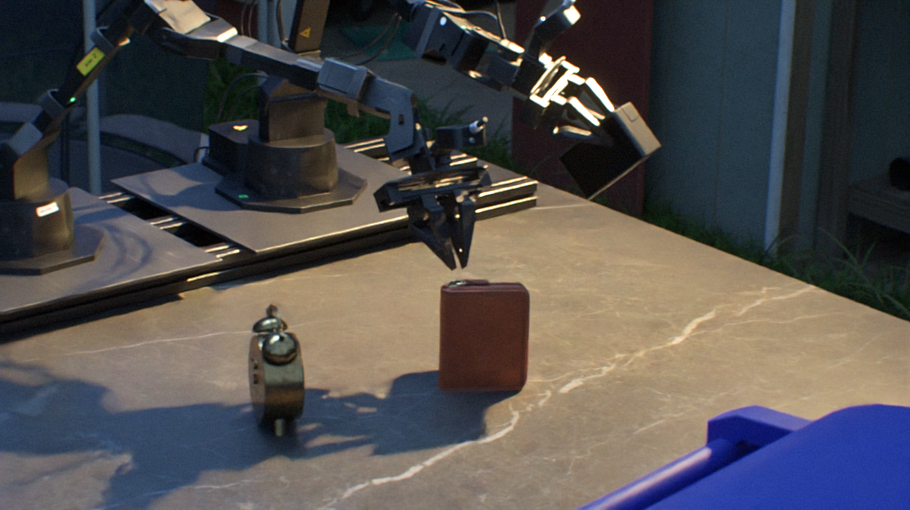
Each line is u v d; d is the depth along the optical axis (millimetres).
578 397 2619
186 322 2824
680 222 5728
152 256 2918
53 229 2888
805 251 5658
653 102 5806
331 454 2456
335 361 2710
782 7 5357
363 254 3079
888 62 5646
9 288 2796
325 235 3012
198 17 2774
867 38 5569
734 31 5519
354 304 2895
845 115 5476
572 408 2588
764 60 5455
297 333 2795
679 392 2639
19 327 2780
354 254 3079
